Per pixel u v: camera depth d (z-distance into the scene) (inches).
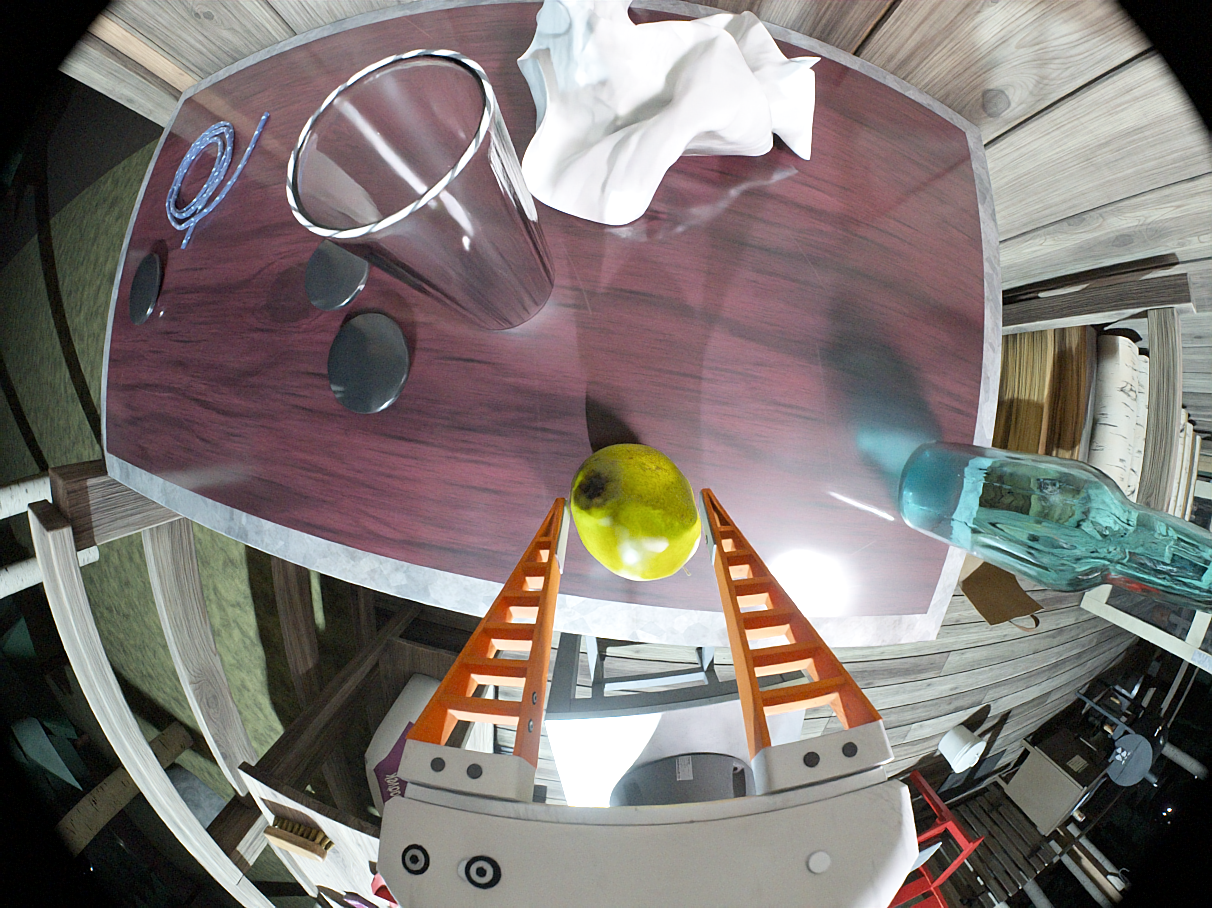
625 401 8.81
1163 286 5.68
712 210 8.28
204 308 8.07
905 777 53.16
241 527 9.11
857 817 2.11
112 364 7.99
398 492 8.95
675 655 46.47
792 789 2.79
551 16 5.08
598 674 40.78
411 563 9.18
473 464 8.90
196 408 8.47
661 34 4.85
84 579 44.94
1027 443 17.67
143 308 7.40
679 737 17.82
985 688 50.92
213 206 7.46
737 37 6.32
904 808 2.07
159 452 8.58
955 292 8.57
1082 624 51.53
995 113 6.73
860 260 8.46
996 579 46.35
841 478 9.15
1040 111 5.26
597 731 17.63
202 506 8.99
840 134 7.96
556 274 8.42
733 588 4.98
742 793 16.30
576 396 8.77
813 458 9.06
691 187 8.20
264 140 7.39
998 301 8.73
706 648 40.66
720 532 6.01
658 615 9.60
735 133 5.95
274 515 8.95
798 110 6.19
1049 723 56.72
